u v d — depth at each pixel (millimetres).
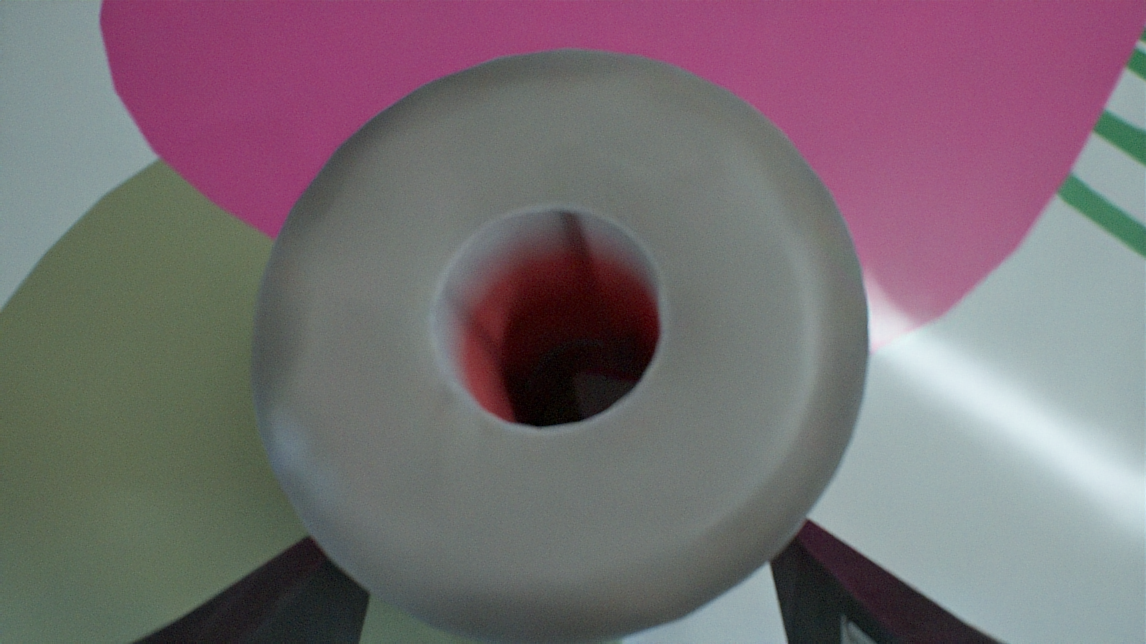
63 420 191
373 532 86
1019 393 167
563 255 111
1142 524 157
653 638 161
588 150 98
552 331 144
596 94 100
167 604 175
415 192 99
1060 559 157
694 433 86
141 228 205
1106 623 153
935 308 175
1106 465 161
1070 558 157
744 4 205
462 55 210
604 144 98
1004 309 173
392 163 100
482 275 106
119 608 175
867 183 186
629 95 99
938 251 179
